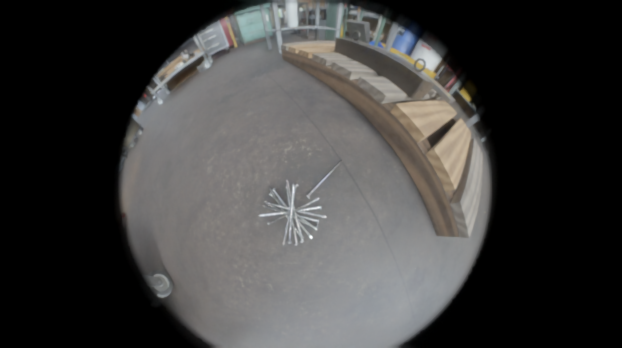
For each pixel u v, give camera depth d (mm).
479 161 192
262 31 1088
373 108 329
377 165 329
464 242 212
